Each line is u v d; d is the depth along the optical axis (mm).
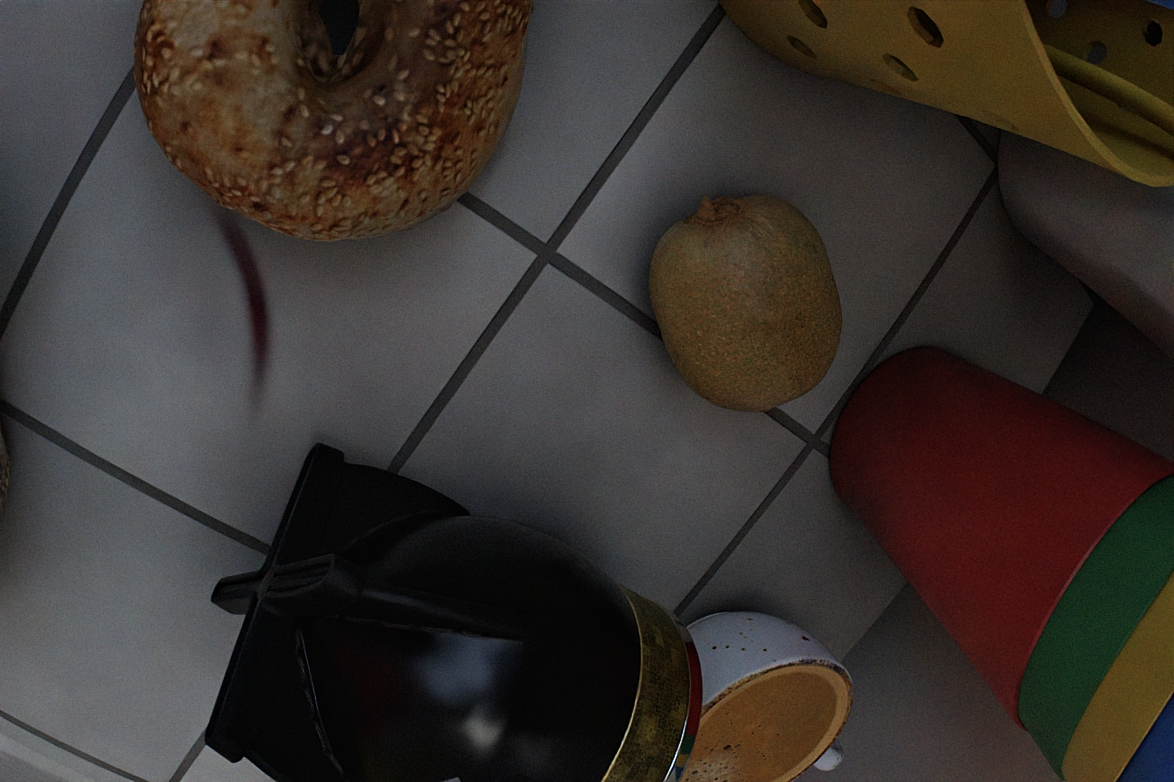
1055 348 292
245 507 236
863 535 295
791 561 290
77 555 229
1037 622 169
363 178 181
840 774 315
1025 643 171
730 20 223
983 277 271
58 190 197
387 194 185
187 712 255
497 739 177
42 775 1205
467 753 176
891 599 311
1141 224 182
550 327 240
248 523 238
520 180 224
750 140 235
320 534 209
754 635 256
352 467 225
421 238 223
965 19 124
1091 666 147
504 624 180
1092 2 175
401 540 209
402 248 223
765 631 257
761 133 235
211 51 164
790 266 205
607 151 227
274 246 215
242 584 212
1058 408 212
